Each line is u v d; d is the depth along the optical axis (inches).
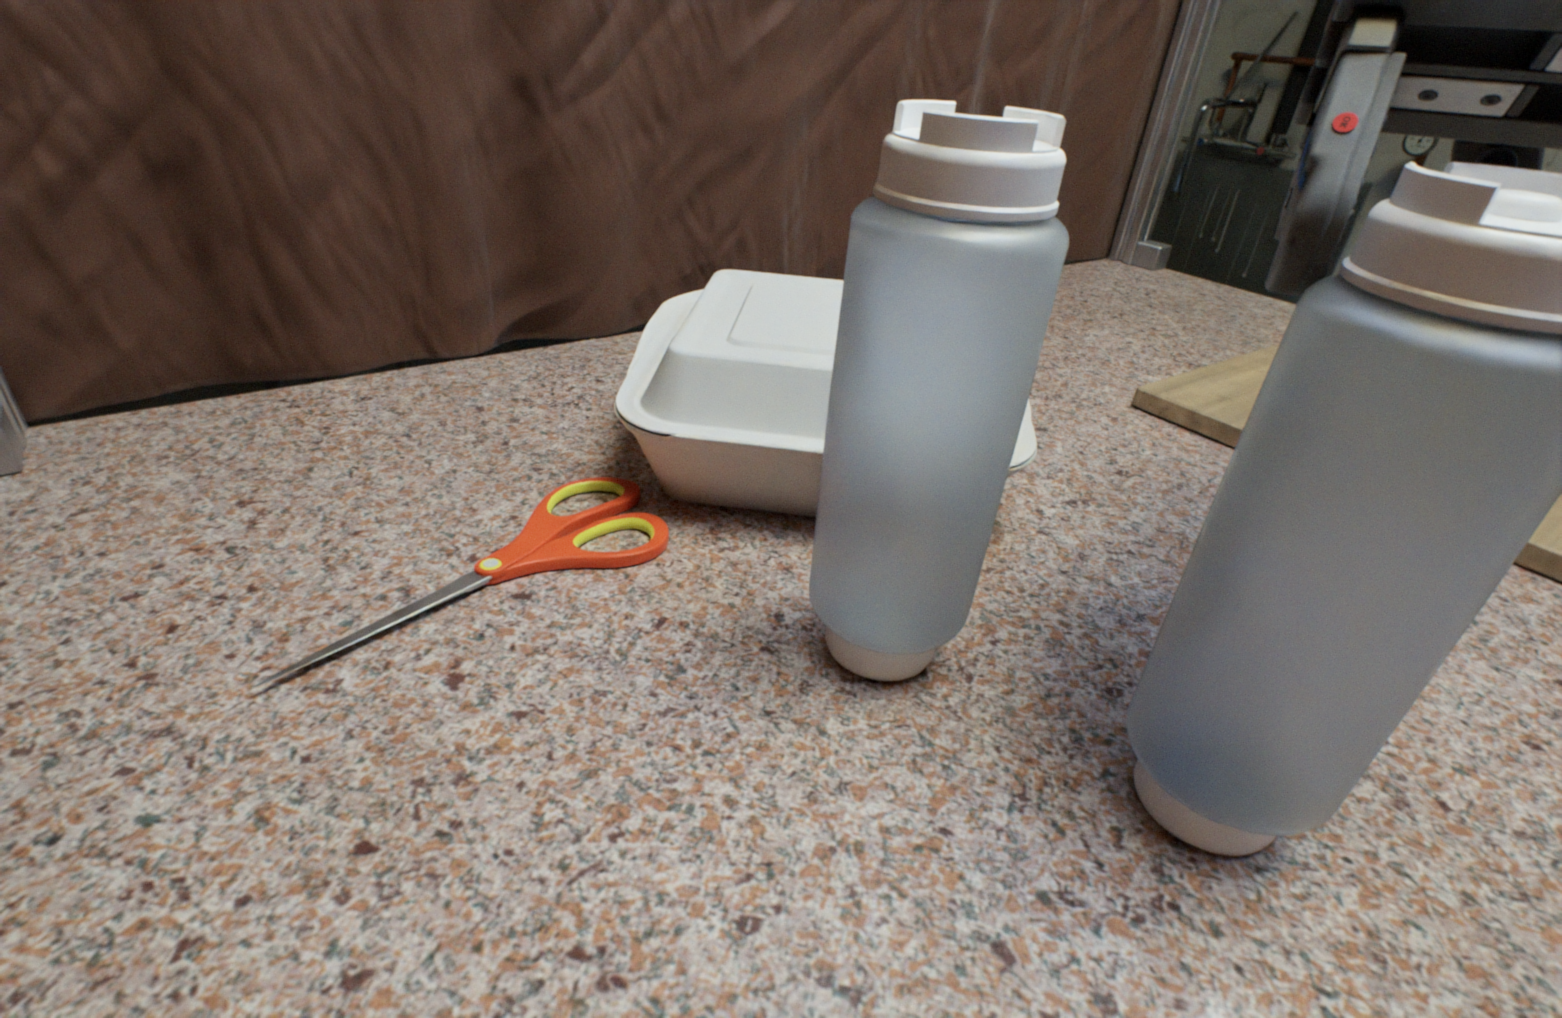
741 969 8.74
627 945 8.88
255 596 13.45
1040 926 9.39
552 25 20.28
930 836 10.34
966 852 10.17
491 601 13.76
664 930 9.05
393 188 20.16
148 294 18.58
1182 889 9.93
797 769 11.12
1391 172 76.65
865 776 11.09
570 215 22.81
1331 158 7.66
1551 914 9.98
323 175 19.04
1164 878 10.05
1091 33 32.05
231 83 17.28
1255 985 8.97
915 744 11.65
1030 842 10.36
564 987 8.45
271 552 14.51
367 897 9.14
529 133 21.48
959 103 29.01
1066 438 20.96
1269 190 84.97
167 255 18.49
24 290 17.05
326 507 15.88
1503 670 14.01
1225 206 88.75
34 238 16.83
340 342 20.91
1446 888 10.20
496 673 12.30
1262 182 85.29
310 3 17.52
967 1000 8.62
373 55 18.63
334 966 8.48
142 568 13.88
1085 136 34.56
